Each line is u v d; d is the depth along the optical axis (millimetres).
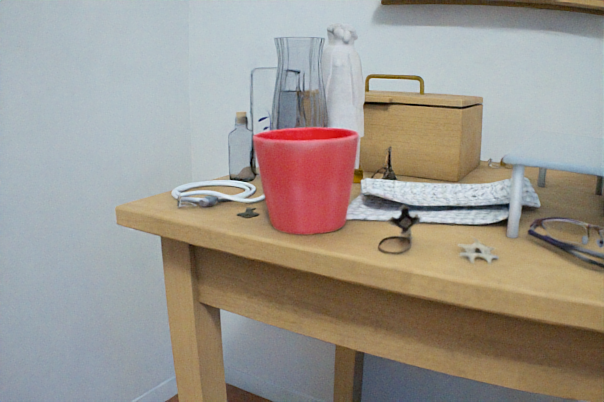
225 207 616
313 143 474
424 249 473
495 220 536
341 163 493
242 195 652
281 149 481
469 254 446
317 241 496
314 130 573
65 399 1082
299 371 1334
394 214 571
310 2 1087
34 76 930
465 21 921
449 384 1104
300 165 482
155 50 1202
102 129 1107
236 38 1212
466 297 405
